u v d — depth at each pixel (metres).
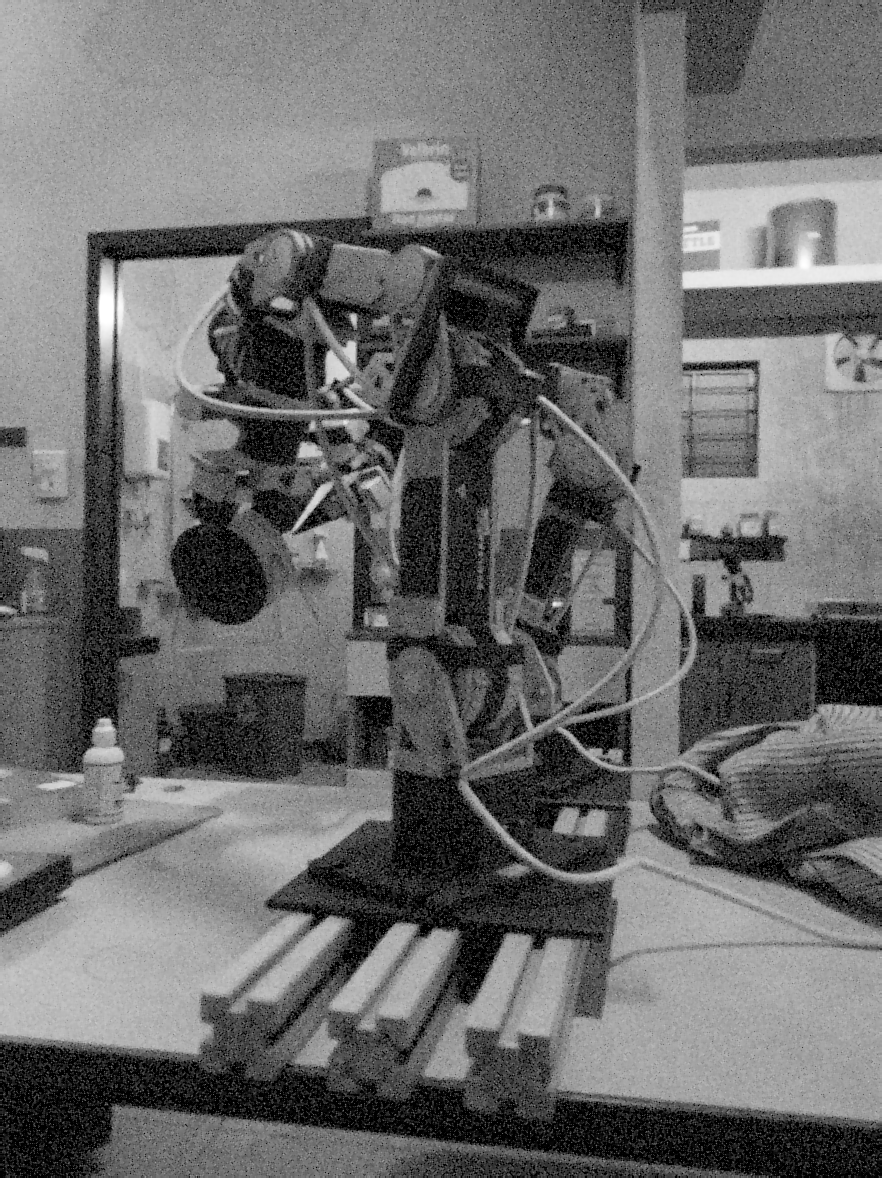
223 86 2.965
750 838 0.781
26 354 3.074
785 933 0.658
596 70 2.774
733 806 0.813
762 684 4.065
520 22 2.811
